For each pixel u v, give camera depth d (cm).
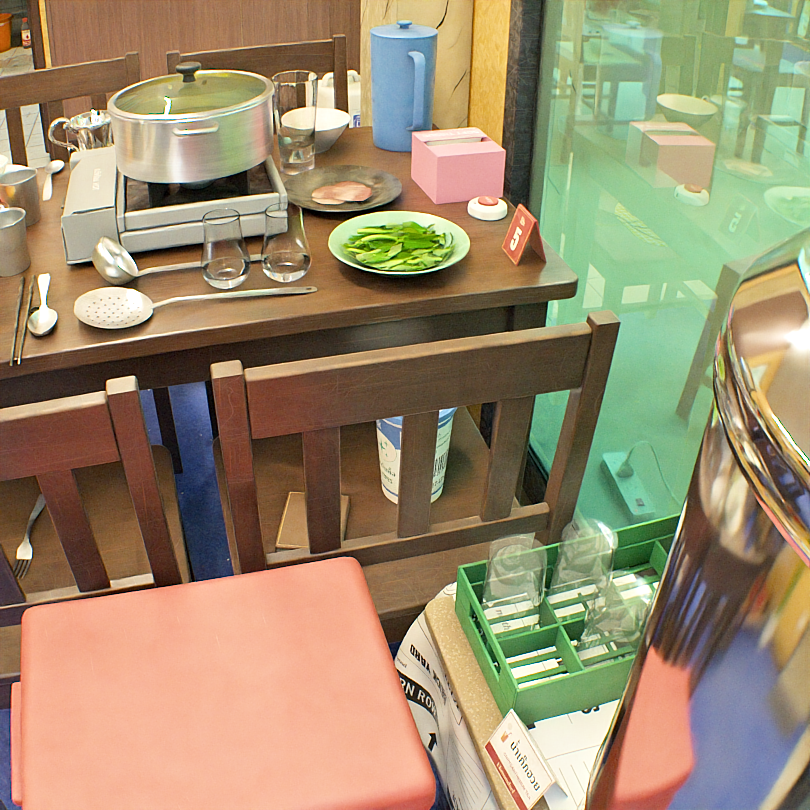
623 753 53.7
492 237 132.5
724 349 39.8
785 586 33.6
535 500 192.0
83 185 124.9
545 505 108.1
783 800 35.9
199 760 68.6
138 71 182.2
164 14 336.6
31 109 434.2
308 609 83.0
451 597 99.5
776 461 32.8
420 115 151.9
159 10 334.8
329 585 85.6
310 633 80.6
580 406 95.2
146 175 120.8
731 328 39.4
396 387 86.2
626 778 52.4
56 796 64.3
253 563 97.1
